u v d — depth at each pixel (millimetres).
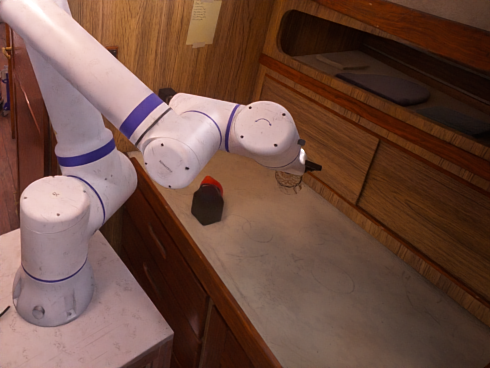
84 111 1038
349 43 1707
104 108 780
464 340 1012
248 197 1362
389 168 1199
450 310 1074
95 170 1051
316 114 1381
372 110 1194
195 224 1234
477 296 1056
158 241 1373
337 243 1219
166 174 741
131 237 1572
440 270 1113
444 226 1102
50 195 965
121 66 796
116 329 1006
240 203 1333
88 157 1041
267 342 944
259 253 1157
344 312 1030
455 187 1068
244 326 939
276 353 927
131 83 774
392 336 994
